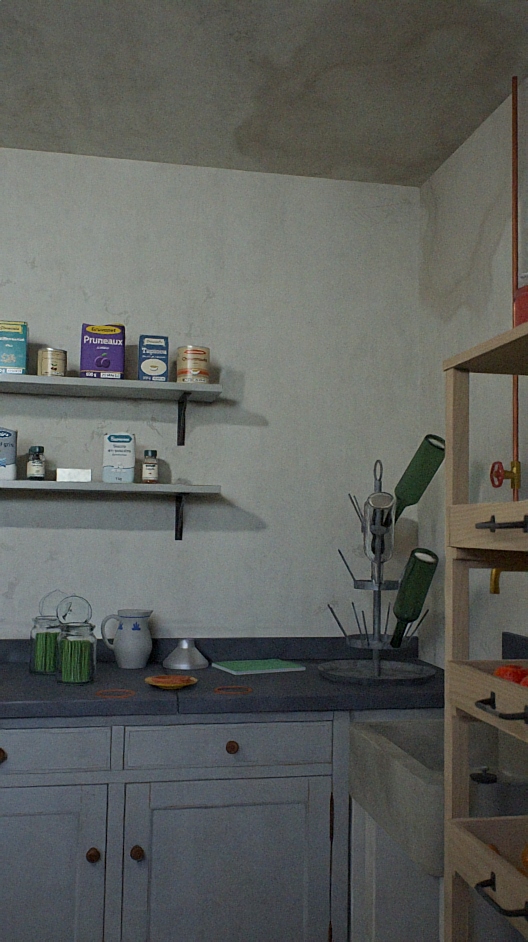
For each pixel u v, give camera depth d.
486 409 2.421
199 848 2.144
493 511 1.402
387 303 2.928
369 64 2.195
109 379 2.511
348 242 2.915
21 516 2.658
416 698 2.238
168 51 2.150
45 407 2.692
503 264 2.345
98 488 2.486
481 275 2.478
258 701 2.159
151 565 2.724
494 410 2.372
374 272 2.926
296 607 2.804
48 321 2.710
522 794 1.663
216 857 2.151
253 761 2.175
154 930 2.112
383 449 2.893
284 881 2.179
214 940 2.137
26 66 2.232
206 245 2.821
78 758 2.097
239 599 2.770
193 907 2.133
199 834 2.146
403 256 2.949
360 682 2.335
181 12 1.986
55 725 2.091
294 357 2.854
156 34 2.077
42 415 2.688
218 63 2.202
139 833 2.113
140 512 2.727
